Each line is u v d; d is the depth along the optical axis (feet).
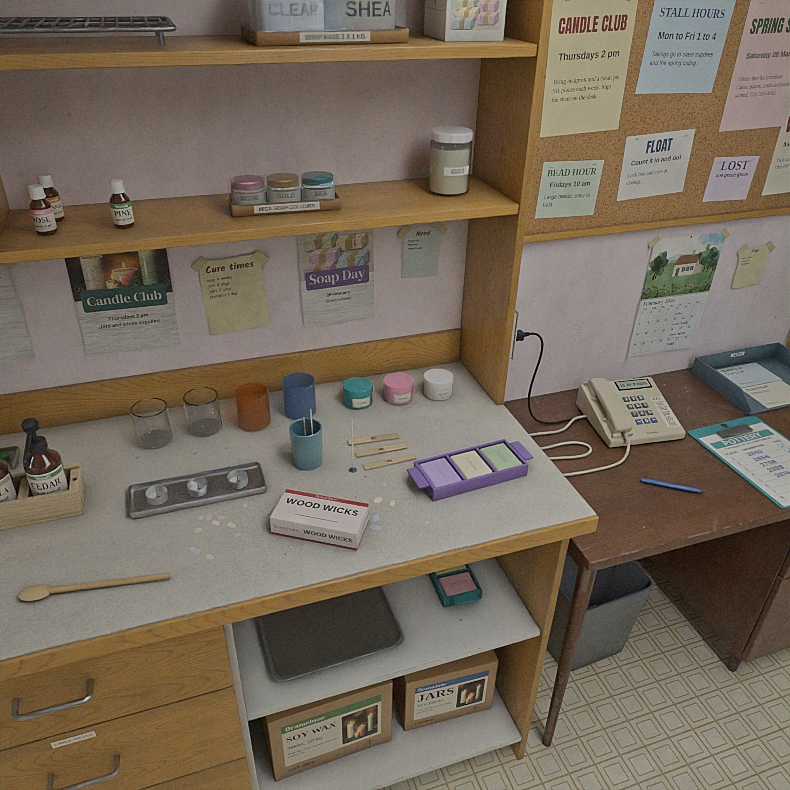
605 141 5.196
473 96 4.739
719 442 5.777
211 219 4.076
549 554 4.752
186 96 4.165
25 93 3.894
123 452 4.688
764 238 6.299
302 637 4.974
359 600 5.266
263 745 5.663
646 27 4.836
